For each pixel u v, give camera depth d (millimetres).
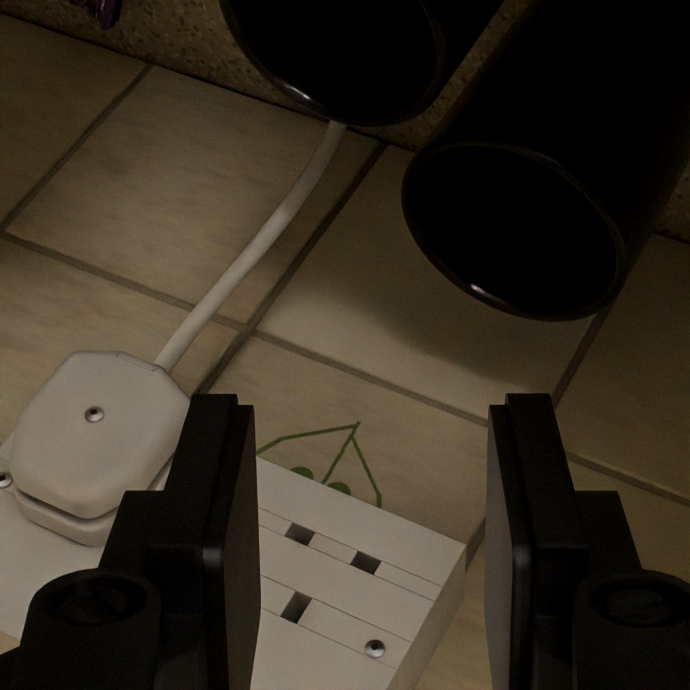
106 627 136
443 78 429
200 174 600
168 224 583
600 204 435
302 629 435
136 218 586
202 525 148
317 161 525
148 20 629
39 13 660
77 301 560
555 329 545
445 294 557
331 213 586
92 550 454
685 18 480
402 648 430
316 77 467
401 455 511
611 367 533
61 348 546
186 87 634
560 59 458
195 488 156
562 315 478
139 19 631
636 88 457
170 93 631
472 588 478
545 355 537
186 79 637
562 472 159
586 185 433
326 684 423
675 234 572
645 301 552
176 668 141
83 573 145
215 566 147
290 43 468
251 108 624
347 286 561
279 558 450
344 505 461
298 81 465
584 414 520
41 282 566
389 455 511
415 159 458
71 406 454
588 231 503
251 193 593
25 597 444
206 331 549
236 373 536
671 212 565
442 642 466
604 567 156
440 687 457
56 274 569
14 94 634
